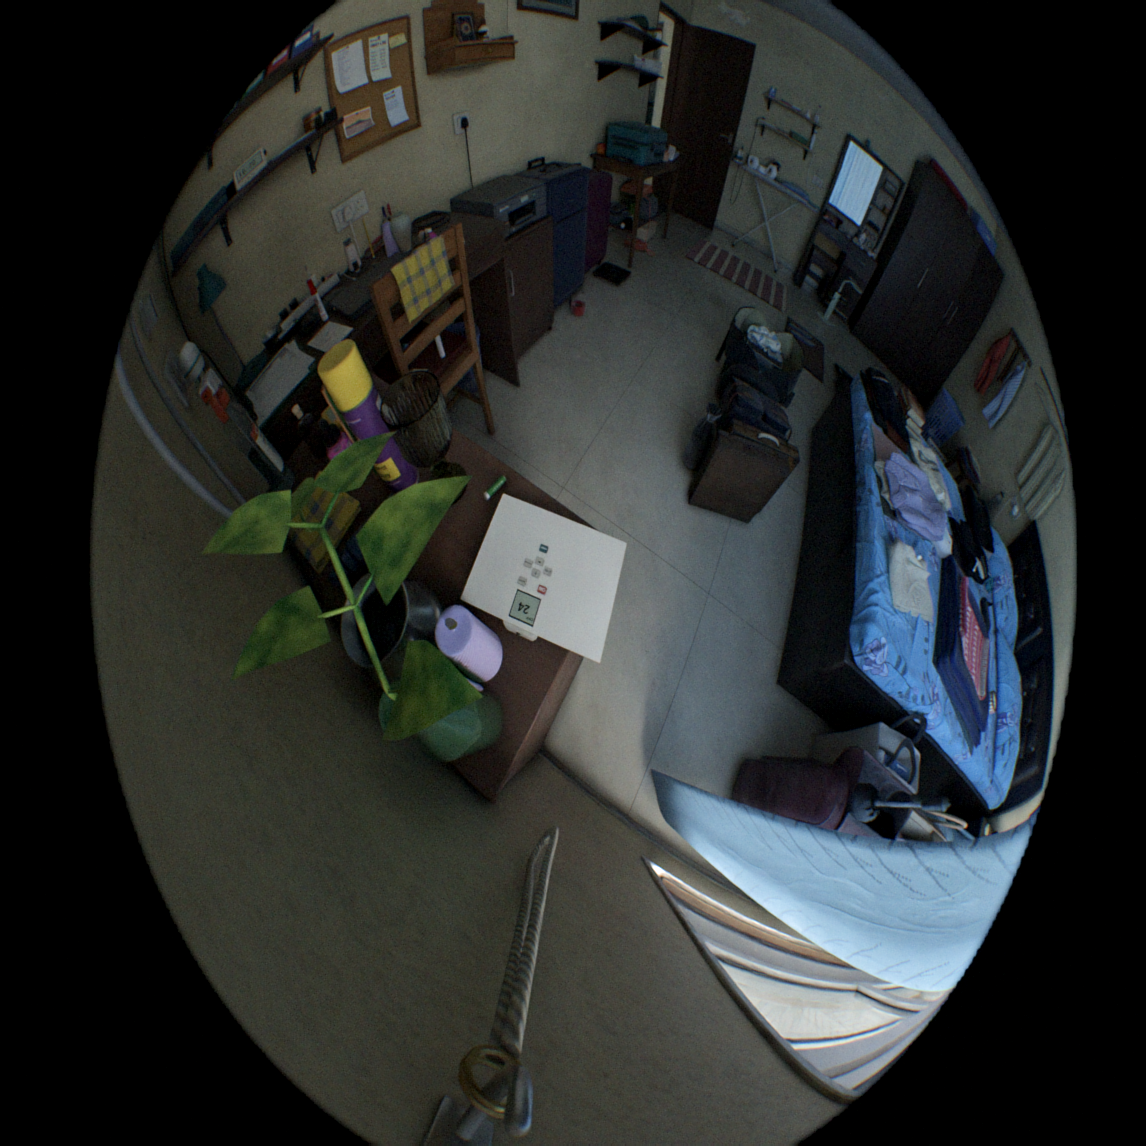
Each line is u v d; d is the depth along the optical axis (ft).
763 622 4.172
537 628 1.248
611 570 1.361
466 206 3.581
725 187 9.003
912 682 2.242
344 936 0.246
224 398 0.888
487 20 1.980
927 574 2.626
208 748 0.233
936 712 2.124
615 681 3.778
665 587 4.274
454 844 0.697
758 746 3.549
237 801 0.237
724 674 3.877
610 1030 0.383
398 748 0.905
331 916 0.255
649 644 3.972
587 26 3.143
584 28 3.152
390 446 1.266
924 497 2.901
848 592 2.989
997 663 2.271
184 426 0.509
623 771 3.403
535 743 2.143
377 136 2.239
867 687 2.629
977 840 0.215
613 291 7.105
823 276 8.921
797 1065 0.262
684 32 4.817
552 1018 0.358
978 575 2.745
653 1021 0.450
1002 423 3.301
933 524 2.723
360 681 1.066
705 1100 0.219
